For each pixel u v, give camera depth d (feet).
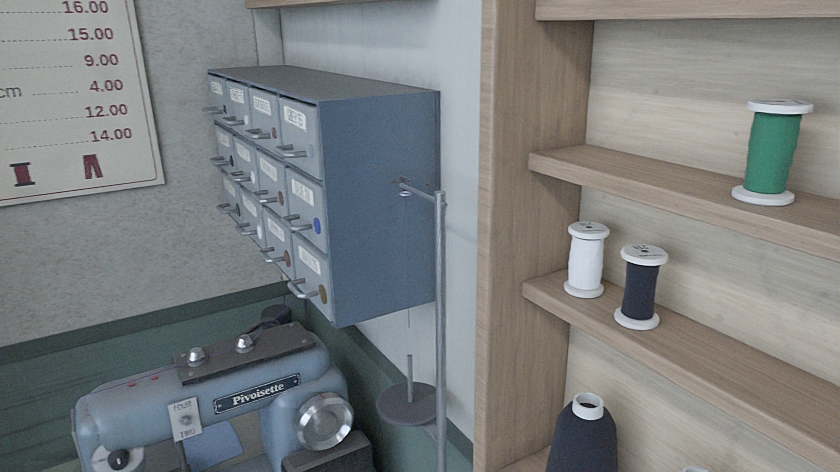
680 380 1.210
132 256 3.579
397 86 2.383
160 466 3.187
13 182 3.126
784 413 1.062
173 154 3.532
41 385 3.522
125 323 3.665
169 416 2.659
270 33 3.622
